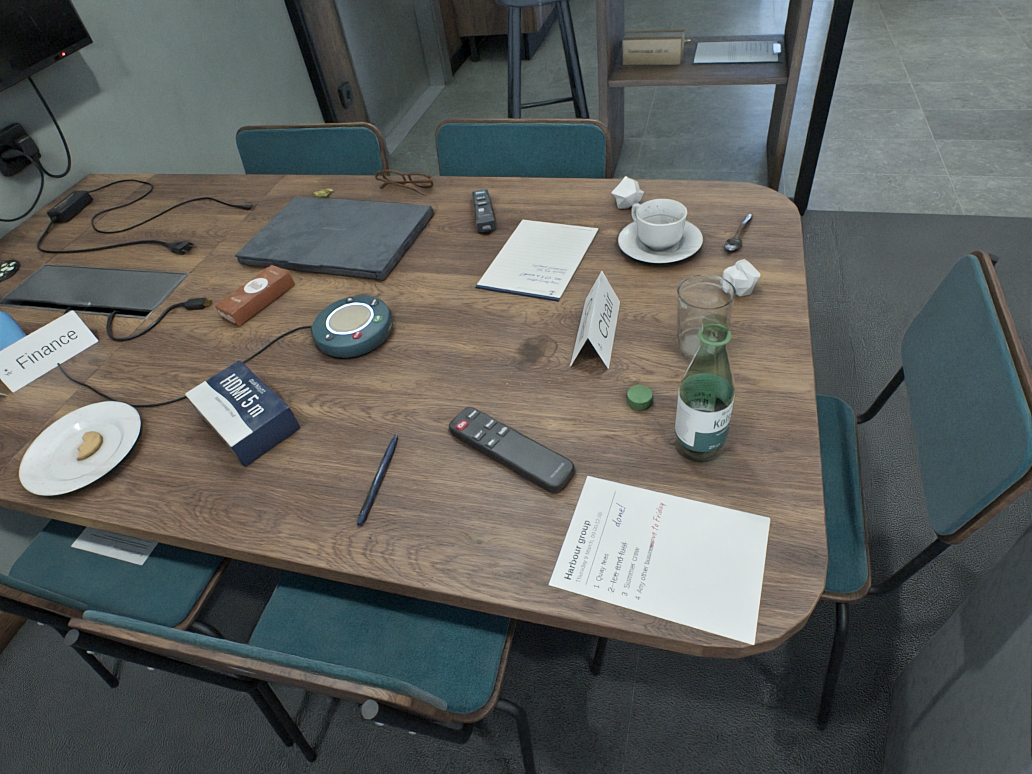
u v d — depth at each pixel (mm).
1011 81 2907
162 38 1795
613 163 2701
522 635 1392
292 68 2366
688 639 620
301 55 2409
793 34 2150
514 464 775
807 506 704
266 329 1057
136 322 1121
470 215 1229
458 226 1207
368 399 910
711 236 1082
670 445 786
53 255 1338
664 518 716
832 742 1173
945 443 817
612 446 797
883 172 2498
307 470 832
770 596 639
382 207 1248
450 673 901
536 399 869
